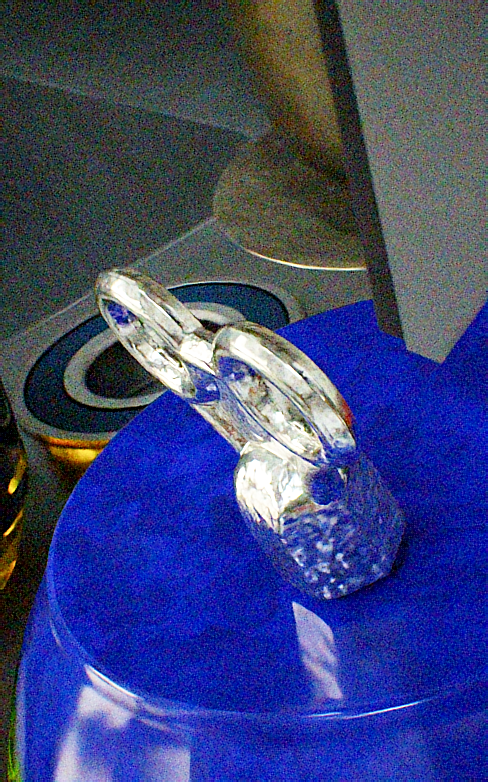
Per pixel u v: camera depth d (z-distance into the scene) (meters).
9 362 0.481
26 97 0.680
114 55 0.666
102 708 0.153
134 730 0.150
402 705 0.138
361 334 0.183
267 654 0.147
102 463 0.178
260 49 0.299
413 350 0.097
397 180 0.081
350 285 0.464
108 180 0.660
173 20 0.681
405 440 0.166
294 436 0.136
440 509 0.156
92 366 0.433
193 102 0.604
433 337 0.094
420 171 0.079
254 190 0.340
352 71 0.074
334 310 0.188
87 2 0.730
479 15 0.066
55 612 0.161
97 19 0.708
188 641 0.152
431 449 0.163
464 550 0.150
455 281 0.087
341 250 0.321
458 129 0.074
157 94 0.620
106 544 0.167
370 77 0.074
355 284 0.463
